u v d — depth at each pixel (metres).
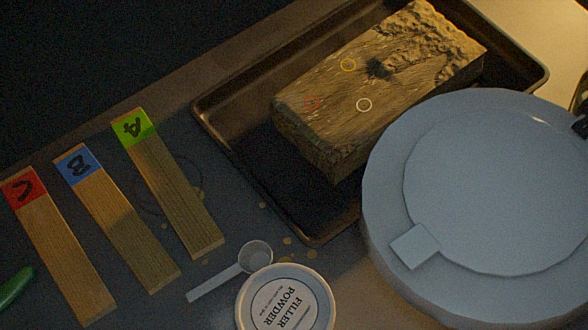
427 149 0.600
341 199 0.956
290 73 1.051
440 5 1.095
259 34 1.091
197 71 1.065
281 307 0.807
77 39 2.281
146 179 0.971
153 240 0.930
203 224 0.937
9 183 0.977
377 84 0.968
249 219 0.954
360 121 0.943
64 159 0.991
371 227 0.585
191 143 1.010
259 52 1.076
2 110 2.172
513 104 0.626
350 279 0.910
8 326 0.902
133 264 0.917
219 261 0.929
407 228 0.575
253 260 0.924
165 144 1.011
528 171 0.582
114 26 2.298
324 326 0.796
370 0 1.094
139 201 0.973
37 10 2.342
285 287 0.817
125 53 2.248
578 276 0.554
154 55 2.239
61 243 0.934
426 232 0.566
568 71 1.036
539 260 0.552
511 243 0.557
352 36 1.076
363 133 0.936
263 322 0.800
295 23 1.097
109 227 0.942
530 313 0.547
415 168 0.592
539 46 1.058
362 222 0.599
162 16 2.308
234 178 0.982
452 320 0.559
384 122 0.944
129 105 1.044
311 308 0.805
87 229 0.958
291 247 0.933
